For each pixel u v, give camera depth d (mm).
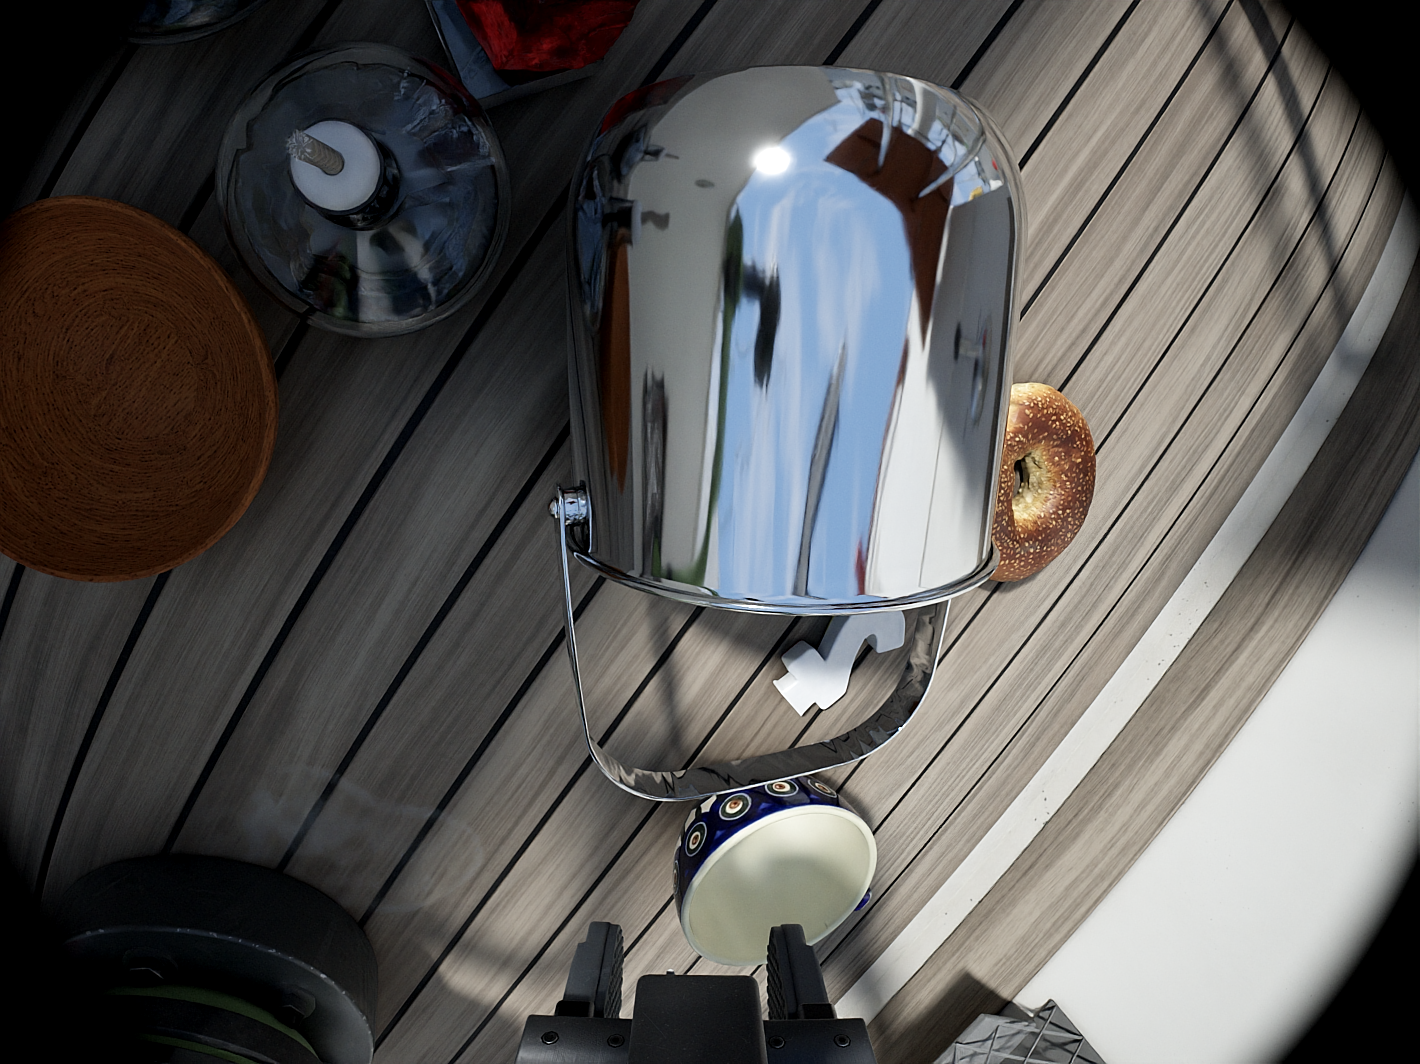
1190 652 455
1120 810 440
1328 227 397
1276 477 465
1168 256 358
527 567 299
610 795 356
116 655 253
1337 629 387
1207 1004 341
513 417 276
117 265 197
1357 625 378
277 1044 251
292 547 264
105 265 196
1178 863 397
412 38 219
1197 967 357
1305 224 389
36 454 204
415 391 260
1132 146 326
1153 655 479
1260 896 351
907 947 509
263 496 254
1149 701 462
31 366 199
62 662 246
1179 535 440
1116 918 409
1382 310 443
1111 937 405
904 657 391
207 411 228
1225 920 359
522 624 308
